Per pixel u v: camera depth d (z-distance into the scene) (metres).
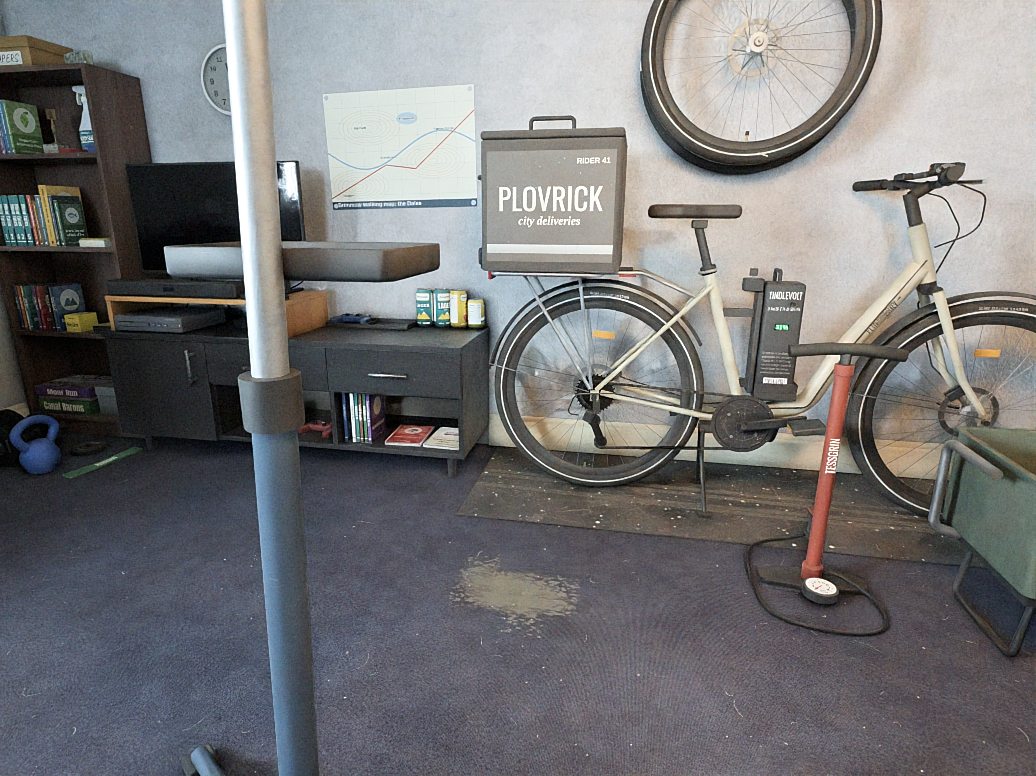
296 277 0.559
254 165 0.514
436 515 1.927
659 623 1.416
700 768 1.044
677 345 1.905
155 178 2.286
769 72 1.973
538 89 2.127
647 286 2.232
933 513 1.457
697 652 1.322
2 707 1.171
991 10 1.815
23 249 2.448
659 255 2.194
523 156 1.668
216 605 1.479
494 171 1.695
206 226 2.296
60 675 1.253
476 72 2.153
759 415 1.859
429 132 2.240
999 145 1.900
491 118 2.184
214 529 1.838
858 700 1.191
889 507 1.976
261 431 0.554
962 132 1.911
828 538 1.784
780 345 1.816
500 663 1.288
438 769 1.041
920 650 1.329
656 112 1.937
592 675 1.255
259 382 0.542
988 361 2.070
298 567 0.601
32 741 1.095
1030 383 2.062
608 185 1.644
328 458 2.380
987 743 1.094
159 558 1.682
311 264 0.551
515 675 1.255
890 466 2.217
